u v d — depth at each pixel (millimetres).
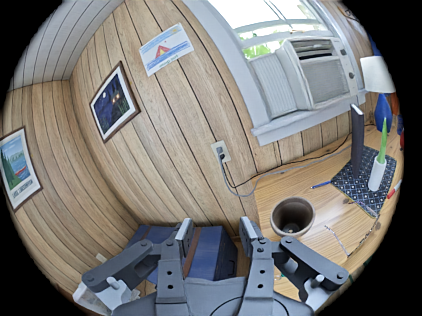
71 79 643
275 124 416
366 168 132
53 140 509
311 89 289
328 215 168
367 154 152
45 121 417
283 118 426
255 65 429
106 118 659
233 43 366
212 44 398
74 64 549
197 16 331
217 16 333
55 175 475
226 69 433
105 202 891
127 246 663
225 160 582
